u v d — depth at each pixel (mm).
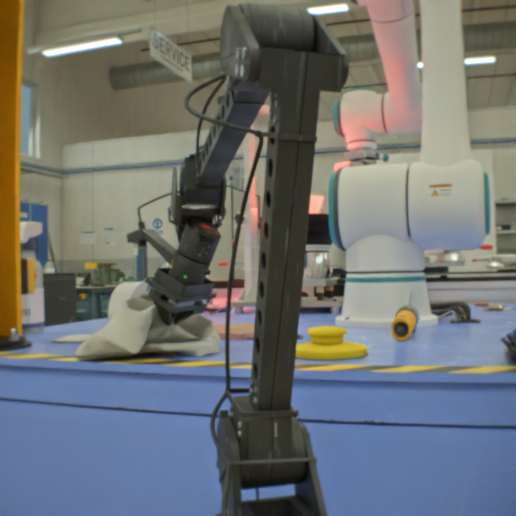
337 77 489
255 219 1934
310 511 572
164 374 907
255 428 567
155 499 912
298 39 538
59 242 9911
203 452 888
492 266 3676
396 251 1392
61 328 1490
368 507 816
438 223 1348
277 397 572
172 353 982
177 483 901
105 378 936
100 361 934
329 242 1954
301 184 511
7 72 1176
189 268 950
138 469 920
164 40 6247
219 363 903
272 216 513
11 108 1172
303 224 523
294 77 481
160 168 9447
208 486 886
